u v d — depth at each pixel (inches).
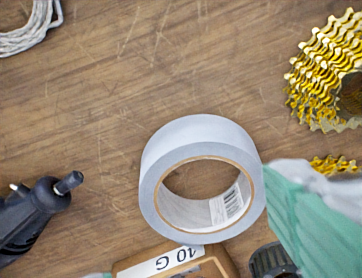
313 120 12.48
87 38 10.79
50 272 16.16
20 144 12.54
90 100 11.84
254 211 12.76
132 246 15.77
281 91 12.25
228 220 13.21
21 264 15.71
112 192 14.02
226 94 12.12
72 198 14.01
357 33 10.98
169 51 11.17
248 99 12.30
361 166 14.26
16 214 11.98
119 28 10.70
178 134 11.54
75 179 11.81
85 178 13.54
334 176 3.19
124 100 11.93
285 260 15.59
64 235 15.04
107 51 11.03
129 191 14.07
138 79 11.58
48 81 11.41
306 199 2.87
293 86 12.04
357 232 2.15
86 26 10.61
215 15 10.72
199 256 14.26
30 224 12.13
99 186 13.81
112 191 13.99
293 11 10.88
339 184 3.00
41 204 11.83
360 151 13.96
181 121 12.14
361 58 10.75
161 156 11.12
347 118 11.47
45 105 11.83
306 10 10.90
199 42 11.10
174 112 12.33
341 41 11.06
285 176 3.67
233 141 11.34
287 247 3.62
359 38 10.90
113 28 10.69
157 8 10.49
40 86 11.48
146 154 12.27
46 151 12.77
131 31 10.77
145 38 10.91
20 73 11.22
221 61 11.49
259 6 10.71
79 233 15.05
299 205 2.97
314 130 13.09
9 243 12.60
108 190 13.95
